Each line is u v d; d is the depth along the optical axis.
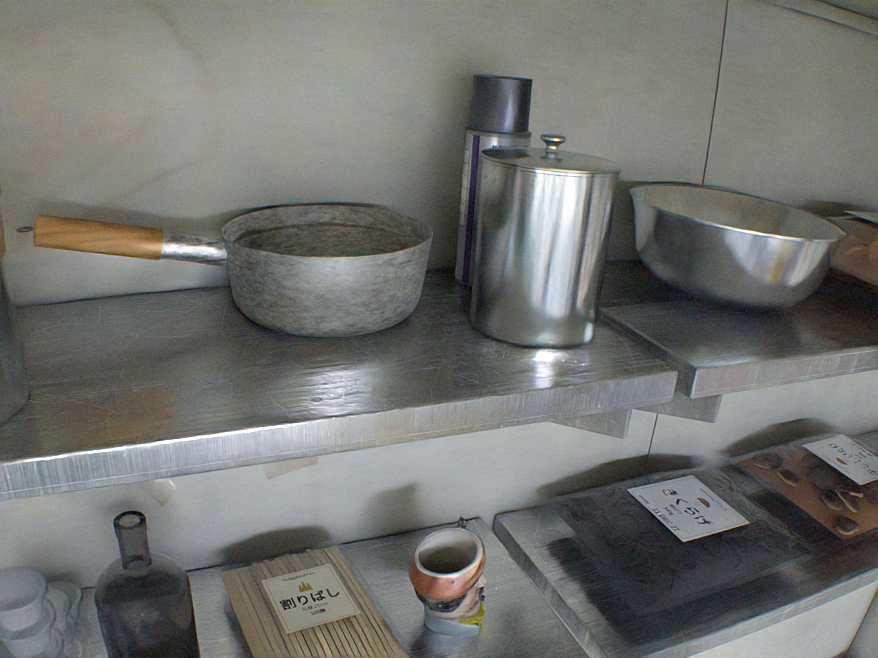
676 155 0.856
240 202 0.711
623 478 1.081
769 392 1.116
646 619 0.836
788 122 0.890
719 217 0.858
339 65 0.680
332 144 0.715
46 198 0.644
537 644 0.800
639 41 0.769
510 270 0.604
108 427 0.478
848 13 0.832
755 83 0.845
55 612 0.804
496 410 0.549
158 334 0.622
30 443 0.456
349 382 0.552
